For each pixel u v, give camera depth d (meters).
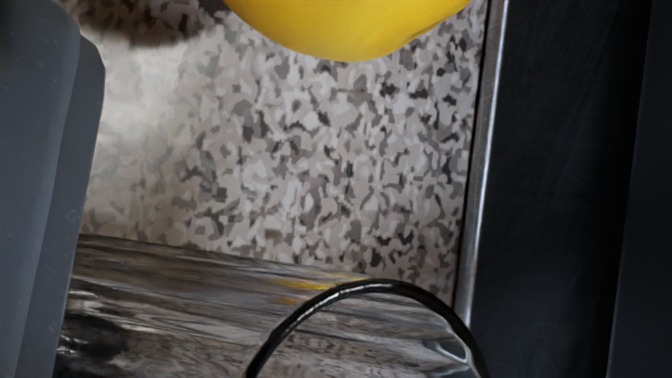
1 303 0.122
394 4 0.378
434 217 0.474
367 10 0.378
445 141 0.475
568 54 0.493
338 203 0.453
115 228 0.410
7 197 0.128
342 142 0.452
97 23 0.403
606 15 0.502
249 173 0.434
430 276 0.475
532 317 0.493
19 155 0.132
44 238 0.130
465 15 0.476
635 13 0.510
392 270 0.466
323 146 0.448
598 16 0.500
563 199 0.497
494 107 0.477
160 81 0.415
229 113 0.428
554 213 0.495
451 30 0.473
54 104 0.138
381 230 0.463
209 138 0.425
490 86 0.477
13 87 0.136
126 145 0.410
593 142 0.503
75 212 0.135
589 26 0.498
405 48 0.463
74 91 0.143
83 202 0.136
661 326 0.491
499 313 0.484
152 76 0.413
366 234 0.460
